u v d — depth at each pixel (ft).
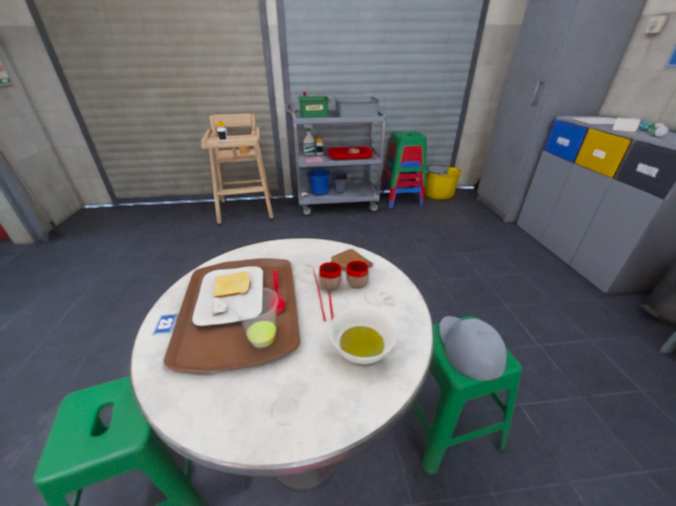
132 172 9.941
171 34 8.160
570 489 3.634
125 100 8.847
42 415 4.426
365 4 8.244
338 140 10.095
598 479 3.717
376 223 9.227
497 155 9.217
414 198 10.748
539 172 8.074
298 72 8.931
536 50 7.478
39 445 4.089
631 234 5.901
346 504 3.531
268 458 1.725
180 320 2.542
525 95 7.934
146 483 3.719
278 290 2.908
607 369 4.983
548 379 4.841
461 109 9.979
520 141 8.222
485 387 3.251
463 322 3.408
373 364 2.235
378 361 2.256
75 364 5.145
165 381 2.133
